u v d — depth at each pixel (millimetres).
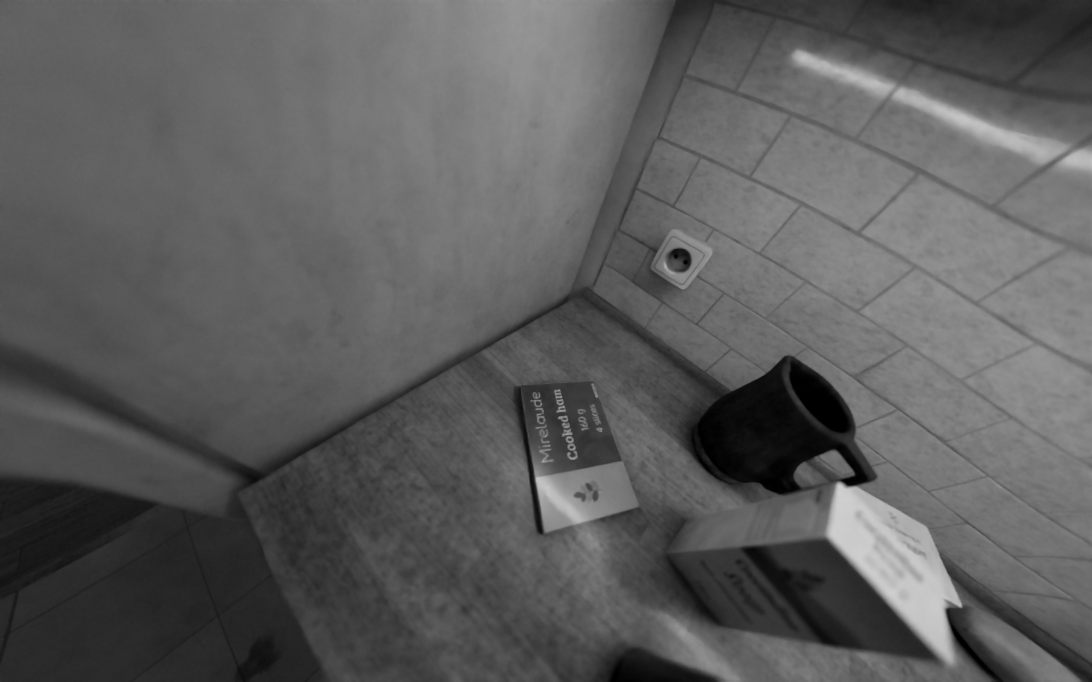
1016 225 195
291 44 106
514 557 251
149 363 134
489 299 374
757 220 336
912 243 250
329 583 201
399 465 278
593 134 313
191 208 115
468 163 220
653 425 406
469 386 368
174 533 691
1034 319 209
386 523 241
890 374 312
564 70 227
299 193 148
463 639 202
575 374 434
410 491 265
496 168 245
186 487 192
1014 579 296
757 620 209
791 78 252
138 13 74
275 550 203
